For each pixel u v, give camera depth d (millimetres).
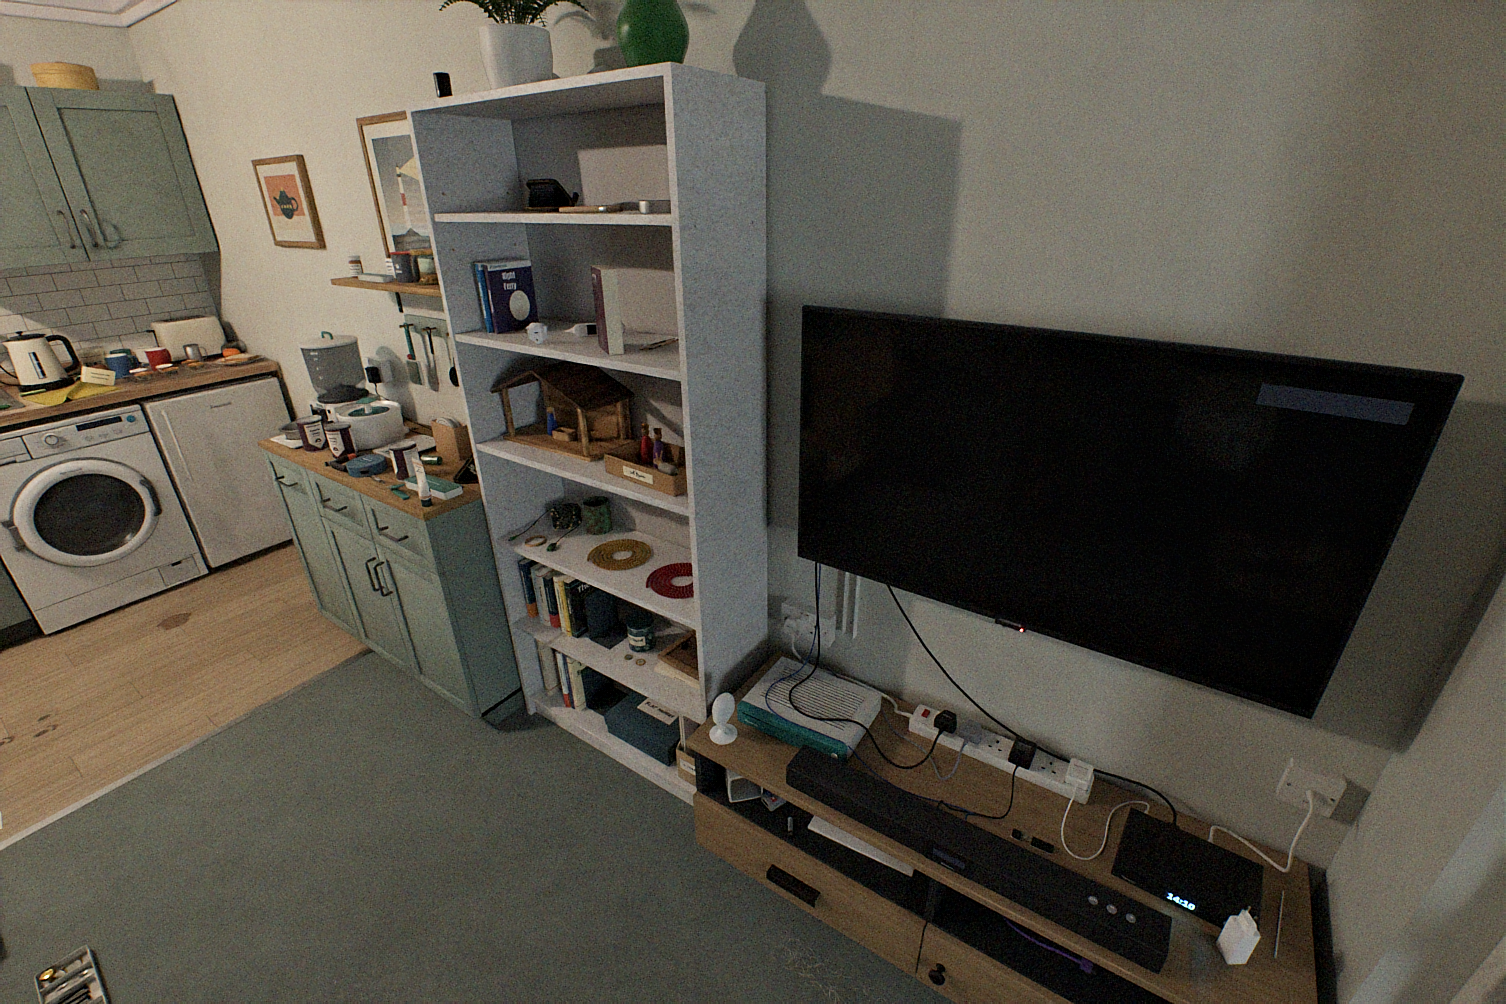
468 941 1532
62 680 2358
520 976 1462
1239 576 1011
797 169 1308
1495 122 773
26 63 2542
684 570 1756
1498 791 774
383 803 1888
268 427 3080
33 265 2496
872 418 1273
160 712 2215
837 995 1426
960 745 1470
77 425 2516
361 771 1994
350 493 2007
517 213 1426
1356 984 972
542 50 1352
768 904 1618
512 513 1960
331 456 2166
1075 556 1147
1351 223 884
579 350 1478
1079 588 1164
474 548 1939
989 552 1237
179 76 2641
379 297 2358
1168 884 1142
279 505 3199
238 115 2474
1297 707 1030
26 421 2479
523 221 1389
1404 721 1059
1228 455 961
